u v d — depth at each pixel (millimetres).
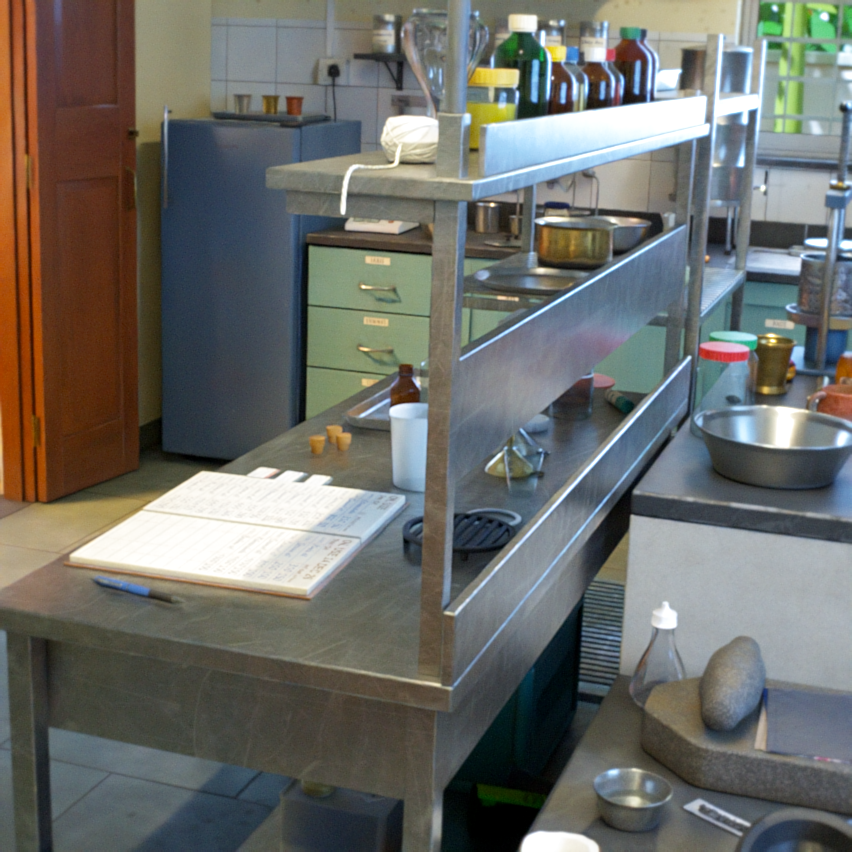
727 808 1981
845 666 2300
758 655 2139
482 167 1445
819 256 3353
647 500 2340
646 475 2431
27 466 4833
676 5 5051
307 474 2259
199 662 1626
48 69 4544
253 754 1698
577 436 2536
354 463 2327
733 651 2120
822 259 3355
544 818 1941
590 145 1855
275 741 1685
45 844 1806
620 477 2279
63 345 4807
